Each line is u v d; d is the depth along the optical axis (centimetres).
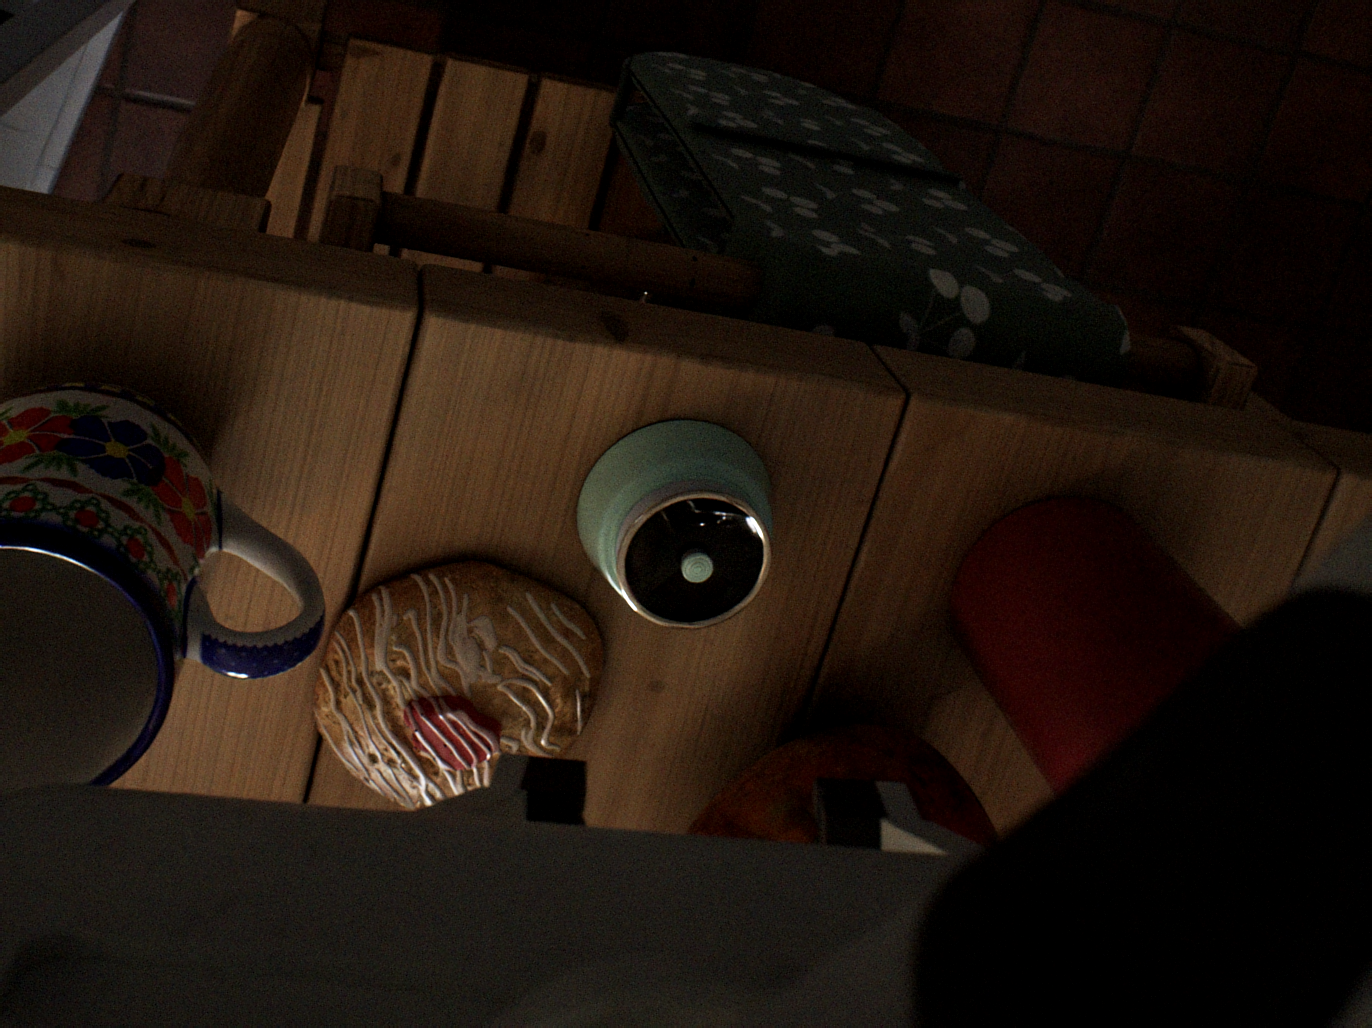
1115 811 6.1
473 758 41.3
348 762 42.4
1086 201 142.6
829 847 15.6
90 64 106.4
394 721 41.5
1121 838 6.0
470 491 42.0
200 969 13.0
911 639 45.3
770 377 42.2
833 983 6.4
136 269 38.9
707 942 13.3
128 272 38.9
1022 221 142.3
